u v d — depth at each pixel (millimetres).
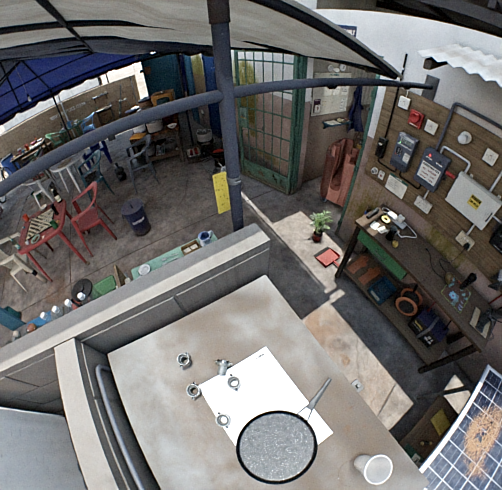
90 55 3374
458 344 1569
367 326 2051
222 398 706
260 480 500
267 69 2405
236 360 800
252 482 503
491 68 508
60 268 2649
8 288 2408
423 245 1609
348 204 2413
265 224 2995
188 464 543
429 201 1489
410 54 1033
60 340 652
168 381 744
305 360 785
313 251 2687
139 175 3972
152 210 3289
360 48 633
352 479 474
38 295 2355
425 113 1187
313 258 2623
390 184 1785
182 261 878
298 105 2328
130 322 791
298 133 2628
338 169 3237
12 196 4240
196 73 4164
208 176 3762
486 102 778
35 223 2235
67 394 528
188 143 4668
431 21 769
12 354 585
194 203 3328
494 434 590
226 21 406
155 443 586
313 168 3438
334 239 2790
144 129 3665
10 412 615
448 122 1056
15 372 579
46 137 4707
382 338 1949
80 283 1085
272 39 749
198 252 903
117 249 2831
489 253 1121
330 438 585
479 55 624
